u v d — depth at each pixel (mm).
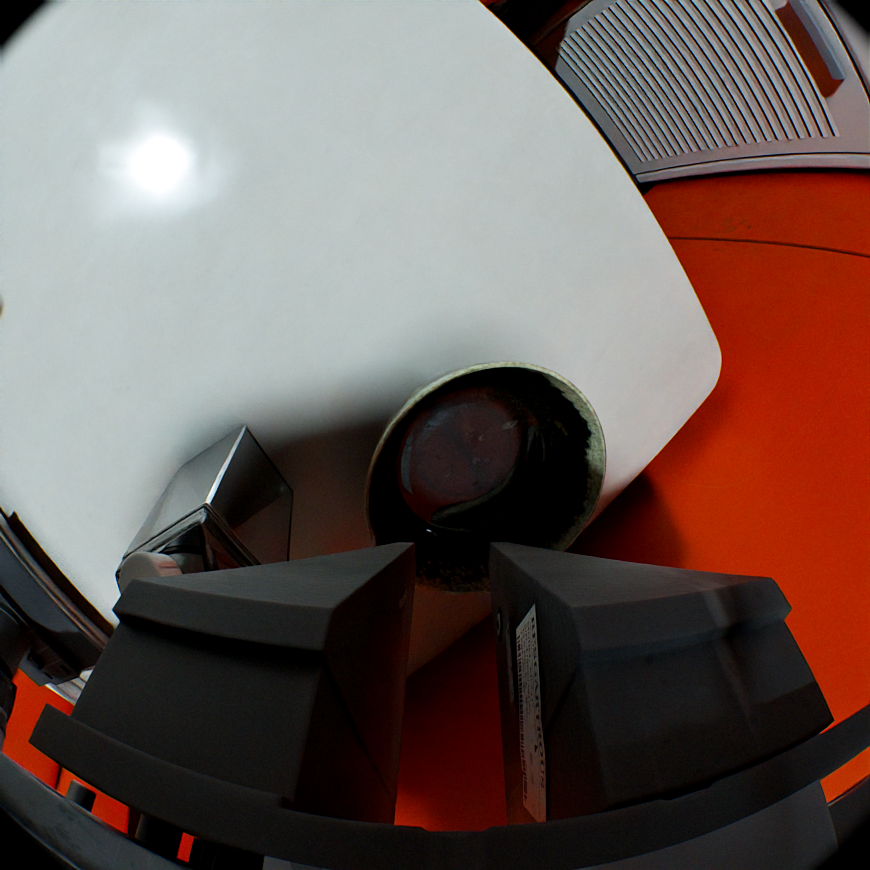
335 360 299
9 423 235
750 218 566
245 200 242
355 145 247
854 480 246
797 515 278
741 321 463
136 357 257
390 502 318
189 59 185
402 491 332
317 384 302
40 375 235
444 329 311
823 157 425
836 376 310
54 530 277
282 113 224
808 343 360
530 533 340
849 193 391
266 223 252
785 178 544
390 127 247
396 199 268
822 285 377
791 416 336
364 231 271
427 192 271
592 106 843
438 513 349
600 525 445
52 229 200
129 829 452
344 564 70
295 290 274
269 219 252
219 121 214
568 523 323
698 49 457
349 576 57
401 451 322
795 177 522
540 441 345
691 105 601
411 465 331
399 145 253
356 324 294
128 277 236
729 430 390
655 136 772
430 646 428
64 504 274
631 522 417
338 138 242
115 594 315
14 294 204
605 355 352
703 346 378
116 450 275
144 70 176
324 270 274
